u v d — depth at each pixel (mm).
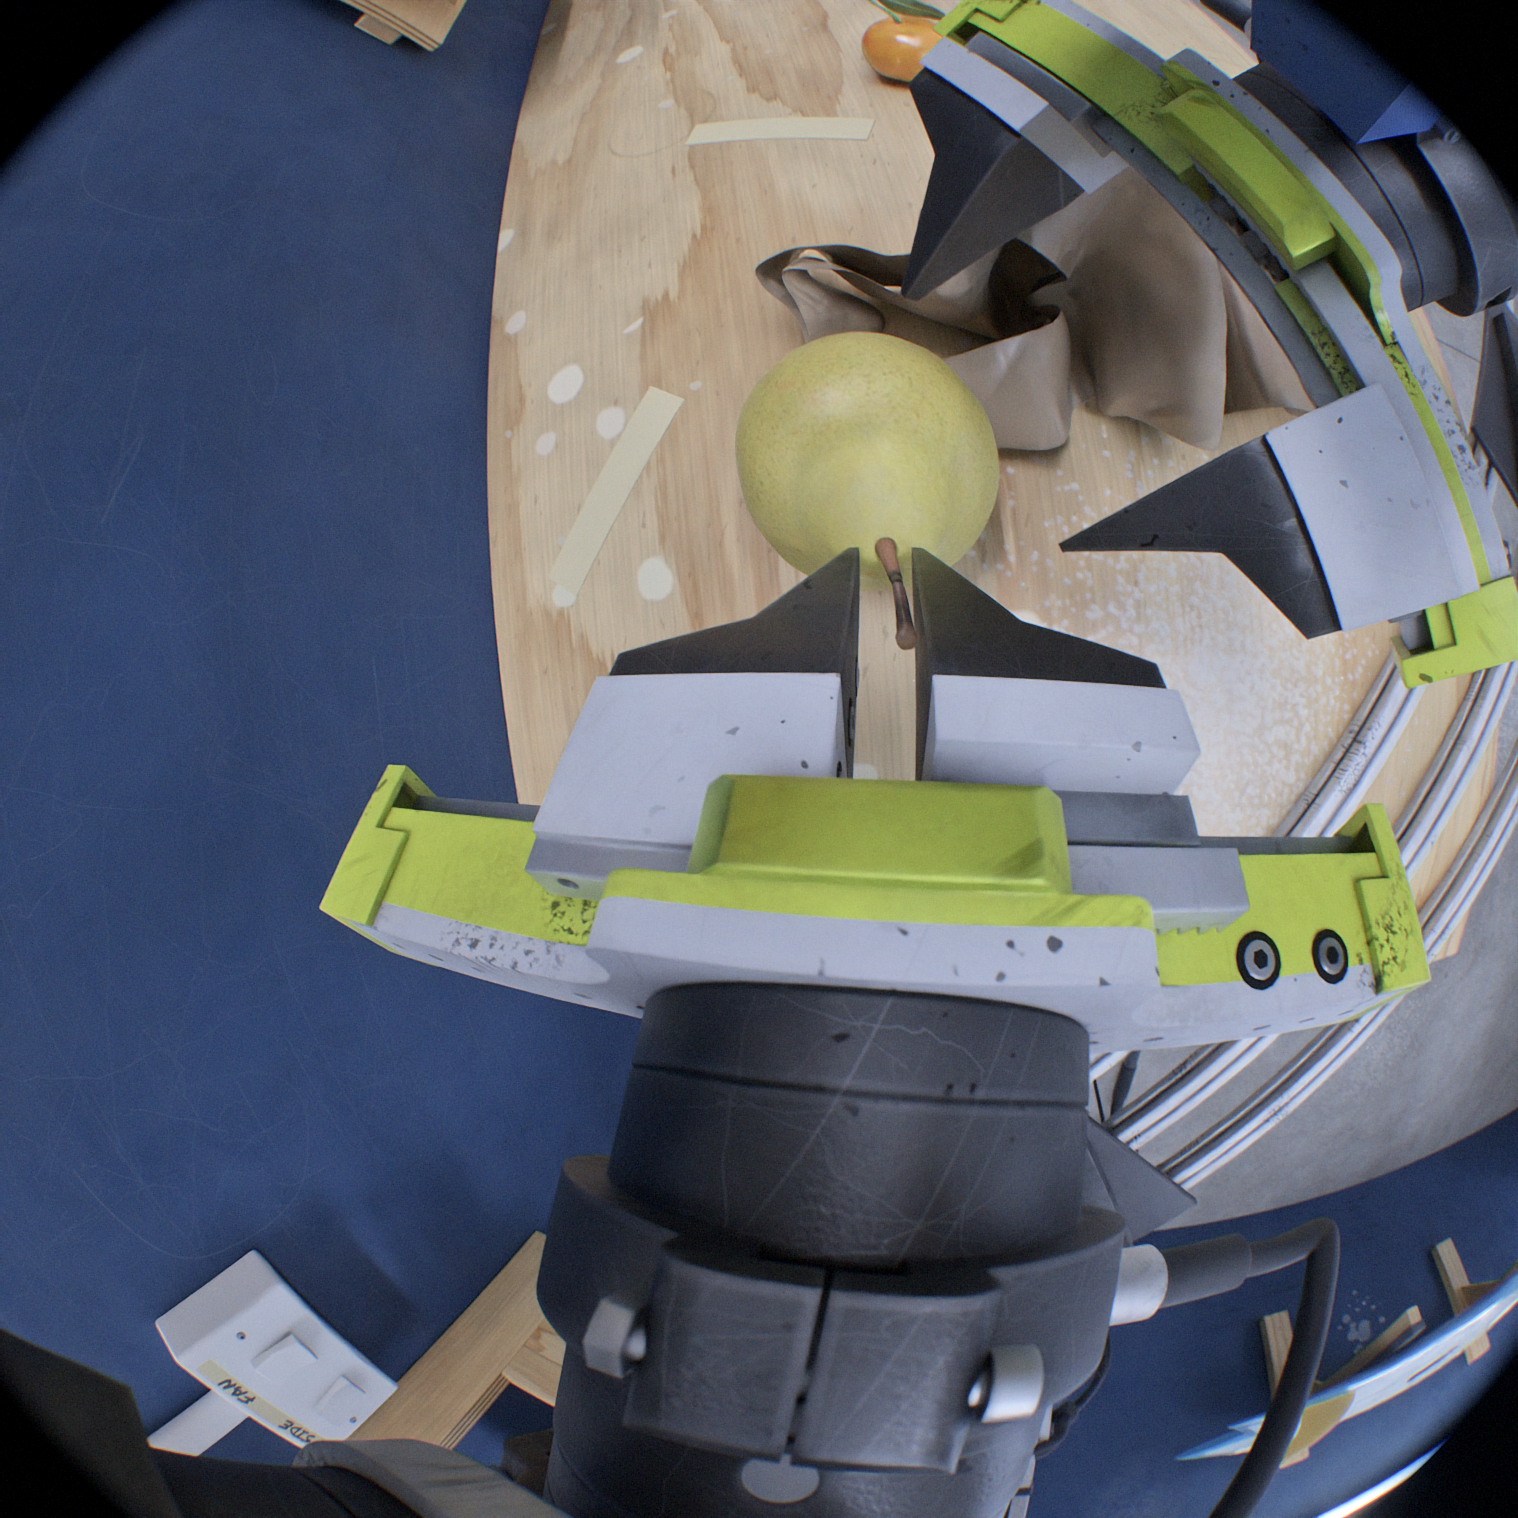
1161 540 88
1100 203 82
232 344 123
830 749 68
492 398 282
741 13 139
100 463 85
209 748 154
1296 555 61
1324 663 160
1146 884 51
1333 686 159
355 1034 209
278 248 119
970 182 70
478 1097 277
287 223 116
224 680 159
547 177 231
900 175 171
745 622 93
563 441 271
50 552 75
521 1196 292
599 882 66
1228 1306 668
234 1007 152
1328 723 164
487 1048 291
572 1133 353
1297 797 177
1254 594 170
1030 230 94
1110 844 64
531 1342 201
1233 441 155
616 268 236
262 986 167
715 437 242
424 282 213
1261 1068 909
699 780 69
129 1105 93
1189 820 62
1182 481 77
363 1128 200
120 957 108
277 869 182
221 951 152
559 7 159
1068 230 92
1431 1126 591
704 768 70
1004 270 150
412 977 247
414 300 211
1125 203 82
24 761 75
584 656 293
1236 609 175
